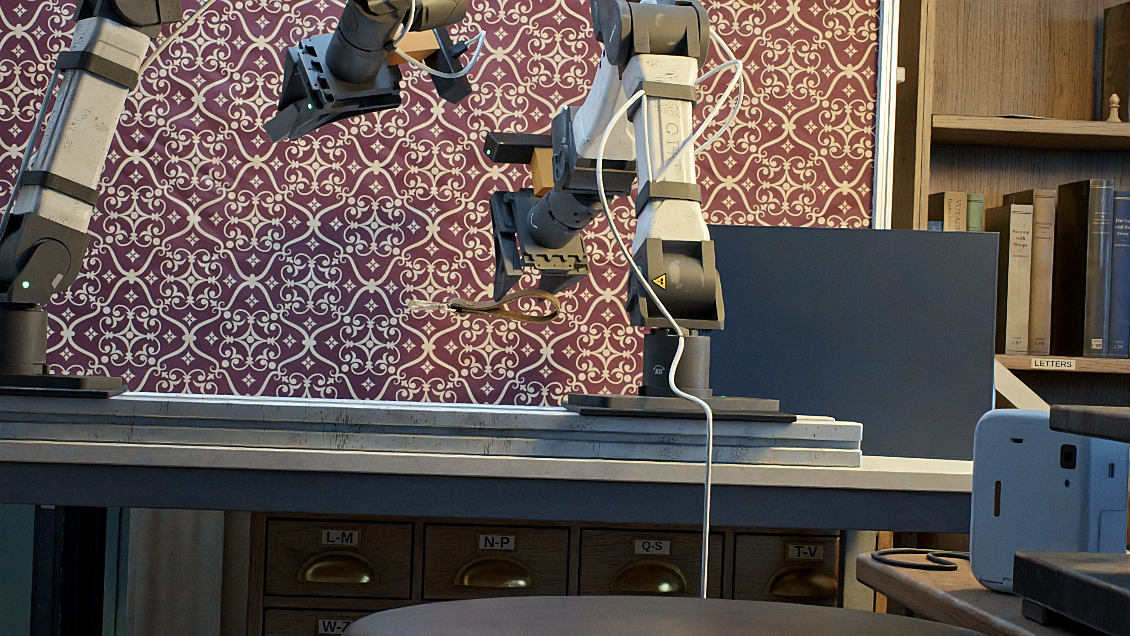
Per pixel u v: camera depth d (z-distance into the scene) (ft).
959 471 7.321
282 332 9.773
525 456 7.230
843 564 9.839
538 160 9.026
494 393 9.850
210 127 9.746
